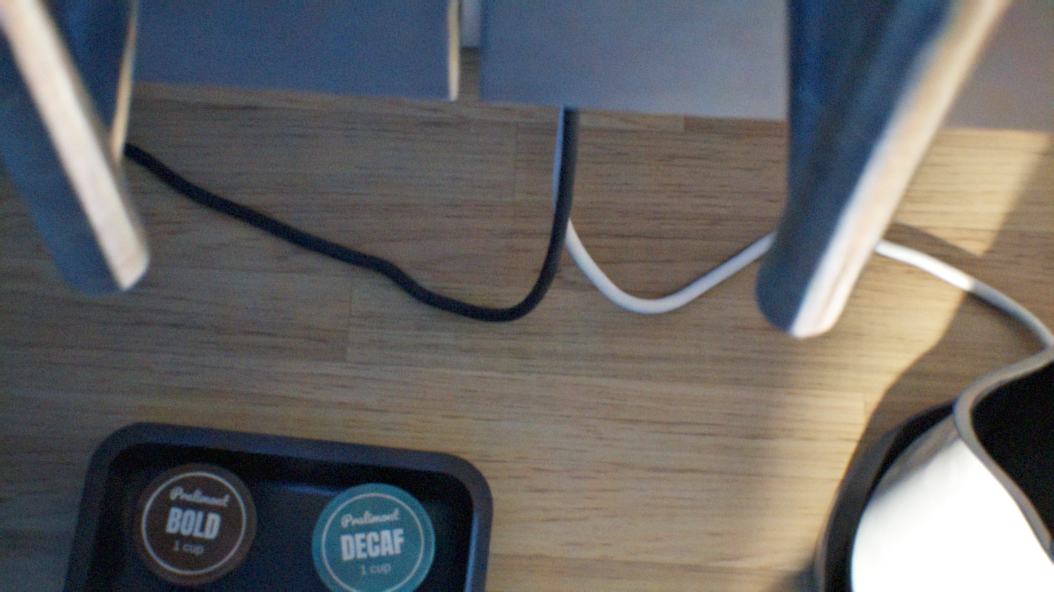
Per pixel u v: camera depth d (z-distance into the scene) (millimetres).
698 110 284
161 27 269
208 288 863
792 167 233
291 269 868
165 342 853
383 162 890
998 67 268
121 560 811
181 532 775
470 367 854
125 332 854
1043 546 615
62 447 834
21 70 190
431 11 261
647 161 895
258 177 884
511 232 879
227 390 846
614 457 841
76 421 838
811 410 853
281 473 821
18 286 860
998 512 638
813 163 209
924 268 878
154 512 777
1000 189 896
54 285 861
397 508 782
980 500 650
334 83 282
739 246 881
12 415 838
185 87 900
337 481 823
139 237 241
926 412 830
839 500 814
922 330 869
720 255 879
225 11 263
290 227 870
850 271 228
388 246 874
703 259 878
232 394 845
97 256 234
